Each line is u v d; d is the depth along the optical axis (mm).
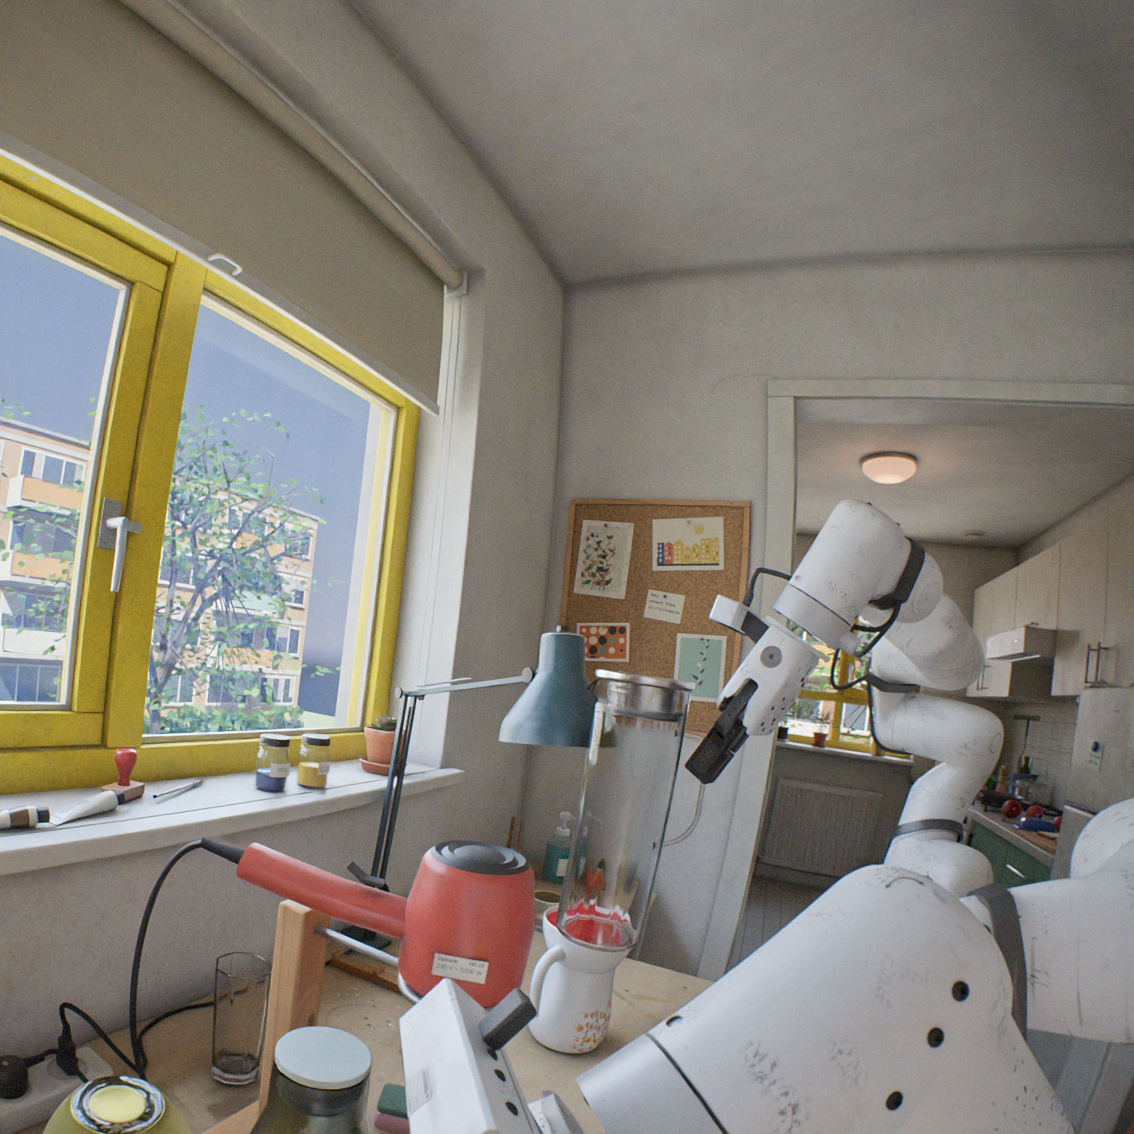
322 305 1049
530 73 982
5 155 587
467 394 1375
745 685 546
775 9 693
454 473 1392
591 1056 783
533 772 1809
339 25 858
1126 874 162
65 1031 603
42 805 759
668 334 1579
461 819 1511
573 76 966
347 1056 371
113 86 665
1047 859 1395
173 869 827
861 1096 125
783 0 672
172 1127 342
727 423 1488
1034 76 606
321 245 1026
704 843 1500
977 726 607
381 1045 797
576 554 1743
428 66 1008
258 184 892
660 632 1592
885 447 2271
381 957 486
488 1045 176
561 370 1768
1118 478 1764
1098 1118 810
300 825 1029
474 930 401
